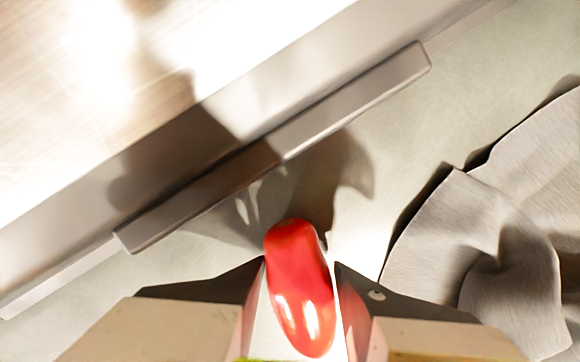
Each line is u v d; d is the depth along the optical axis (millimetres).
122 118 65
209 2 58
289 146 83
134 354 51
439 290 142
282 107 77
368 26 72
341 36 71
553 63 130
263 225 135
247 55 66
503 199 127
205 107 70
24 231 74
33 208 71
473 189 127
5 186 65
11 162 63
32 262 79
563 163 132
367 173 133
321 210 135
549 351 110
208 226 134
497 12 120
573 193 130
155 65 61
